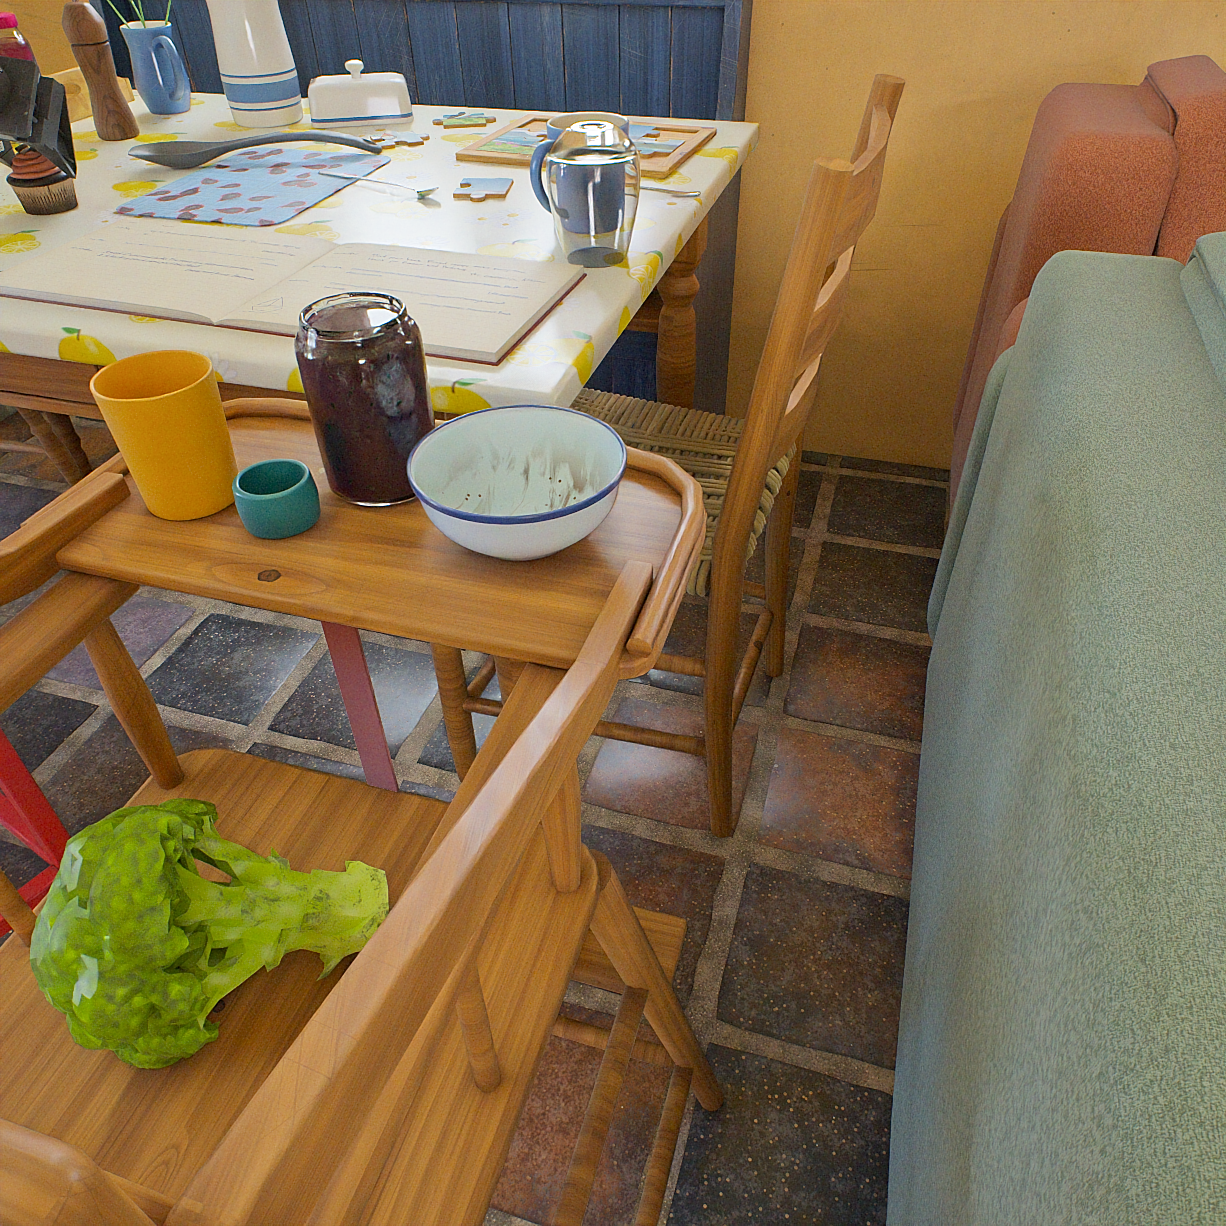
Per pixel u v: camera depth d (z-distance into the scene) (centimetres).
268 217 100.1
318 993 54.3
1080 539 59.4
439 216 100.2
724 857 127.7
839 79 163.1
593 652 45.7
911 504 192.6
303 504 55.9
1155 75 125.2
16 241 96.1
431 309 78.1
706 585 105.4
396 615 50.9
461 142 123.9
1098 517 59.5
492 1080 49.2
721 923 120.0
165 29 133.1
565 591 52.3
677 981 113.9
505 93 178.6
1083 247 121.0
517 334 74.8
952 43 155.2
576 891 59.2
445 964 30.6
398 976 27.1
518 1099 49.9
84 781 139.6
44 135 93.7
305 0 178.8
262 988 54.6
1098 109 123.7
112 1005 43.6
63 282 84.3
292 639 163.5
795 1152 99.0
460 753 133.0
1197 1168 30.8
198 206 103.5
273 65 127.5
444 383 70.2
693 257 131.8
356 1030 25.3
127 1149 48.0
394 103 130.9
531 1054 51.5
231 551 55.7
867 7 155.5
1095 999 38.5
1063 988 42.0
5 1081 50.7
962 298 179.8
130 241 92.6
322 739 145.3
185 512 57.7
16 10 199.5
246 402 68.0
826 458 207.2
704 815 132.9
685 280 135.9
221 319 78.2
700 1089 95.9
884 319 186.6
